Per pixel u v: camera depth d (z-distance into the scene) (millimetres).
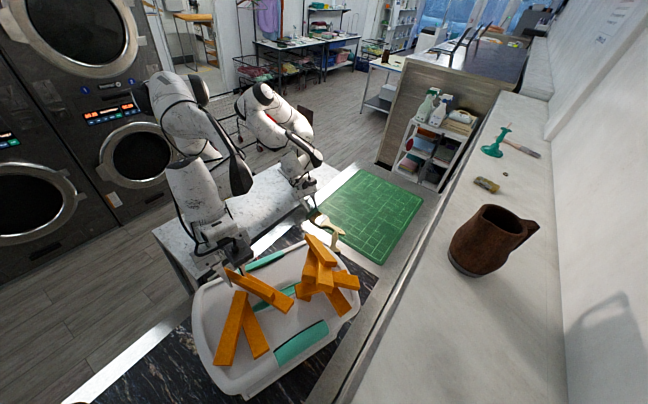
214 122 660
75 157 1751
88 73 1574
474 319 566
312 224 1218
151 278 1934
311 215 1259
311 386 739
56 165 1687
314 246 649
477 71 2220
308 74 6275
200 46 7129
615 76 1035
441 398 449
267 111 1242
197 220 521
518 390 471
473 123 2080
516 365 503
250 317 565
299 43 4815
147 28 1747
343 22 6548
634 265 489
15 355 1493
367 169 1628
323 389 737
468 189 945
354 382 451
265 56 5001
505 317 578
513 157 1182
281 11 4233
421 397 447
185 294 1871
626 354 415
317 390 734
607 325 475
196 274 1044
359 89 5841
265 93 1077
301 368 770
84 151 1777
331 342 833
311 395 724
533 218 858
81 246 2056
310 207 1305
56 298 1752
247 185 630
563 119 1291
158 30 3357
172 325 820
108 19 1964
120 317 1707
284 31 5100
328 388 740
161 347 770
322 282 518
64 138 1658
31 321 1632
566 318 581
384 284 1017
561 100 1614
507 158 1168
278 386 730
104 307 1743
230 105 4419
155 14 2628
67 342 1569
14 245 1701
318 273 551
